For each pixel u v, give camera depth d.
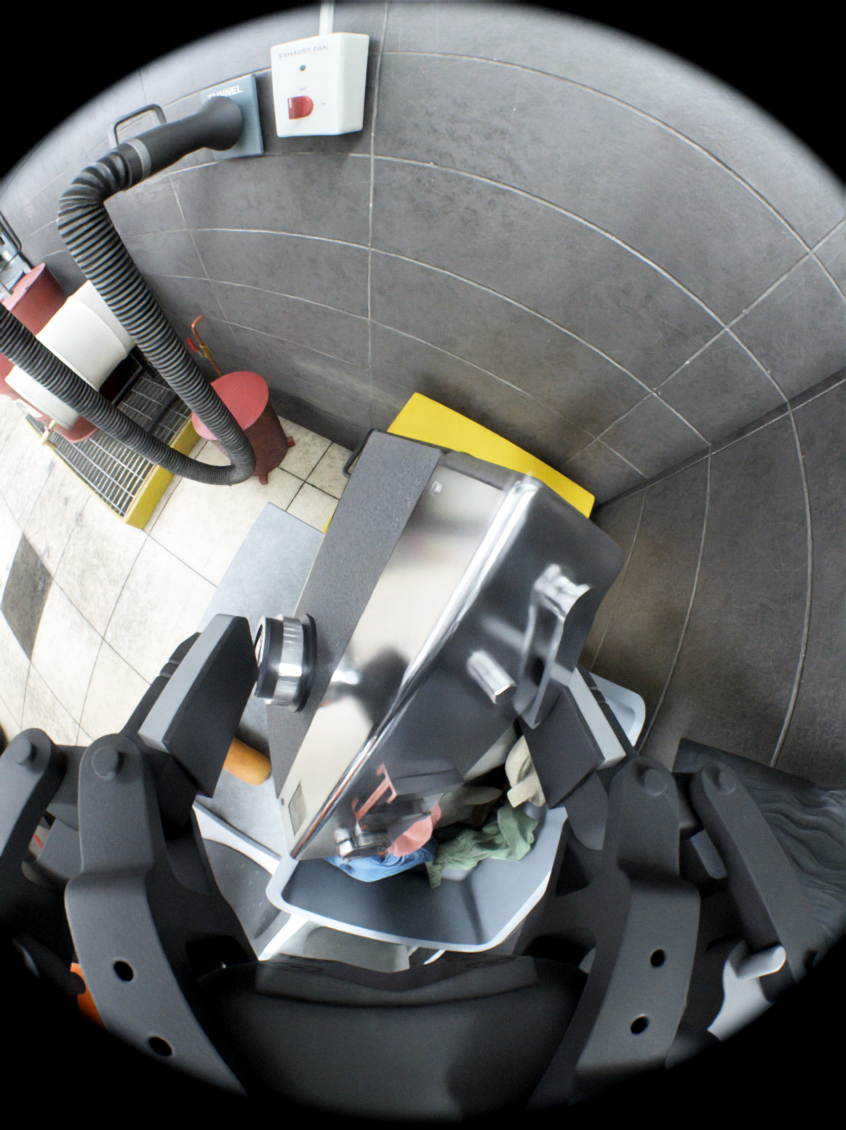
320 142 0.205
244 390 0.912
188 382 0.519
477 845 0.294
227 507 1.262
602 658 0.526
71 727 0.936
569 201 0.222
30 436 1.117
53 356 0.315
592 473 0.742
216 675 0.053
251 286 0.599
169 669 0.051
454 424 0.752
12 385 0.365
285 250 0.464
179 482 1.251
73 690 0.982
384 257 0.435
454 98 0.114
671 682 0.346
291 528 0.418
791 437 0.246
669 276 0.245
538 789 0.291
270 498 1.294
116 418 0.591
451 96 0.111
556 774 0.054
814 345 0.151
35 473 1.101
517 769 0.310
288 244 0.446
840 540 0.153
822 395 0.179
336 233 0.401
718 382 0.332
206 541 1.226
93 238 0.133
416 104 0.131
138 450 0.731
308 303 0.617
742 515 0.328
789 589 0.215
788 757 0.134
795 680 0.168
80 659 1.023
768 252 0.110
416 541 0.053
